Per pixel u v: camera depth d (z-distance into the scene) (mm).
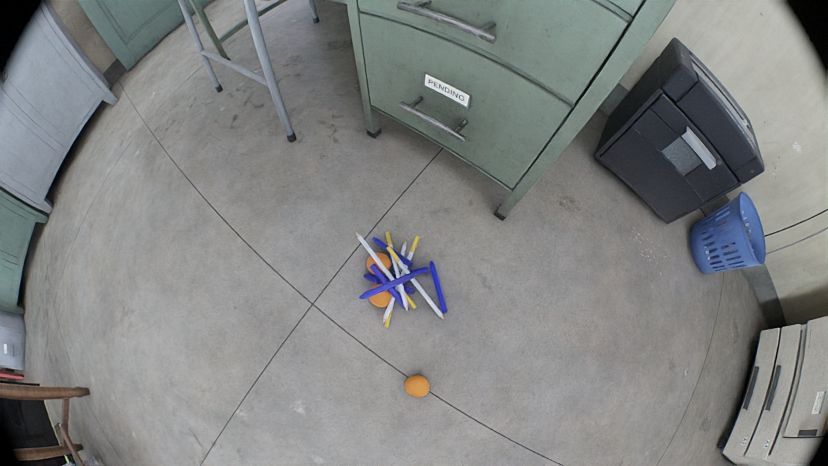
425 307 606
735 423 410
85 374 463
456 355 580
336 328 587
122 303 561
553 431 532
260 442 503
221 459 475
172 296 582
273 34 869
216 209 650
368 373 565
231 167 685
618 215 685
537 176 455
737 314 610
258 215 648
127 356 518
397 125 727
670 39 386
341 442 518
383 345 582
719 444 440
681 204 552
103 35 492
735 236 449
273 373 553
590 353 584
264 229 639
